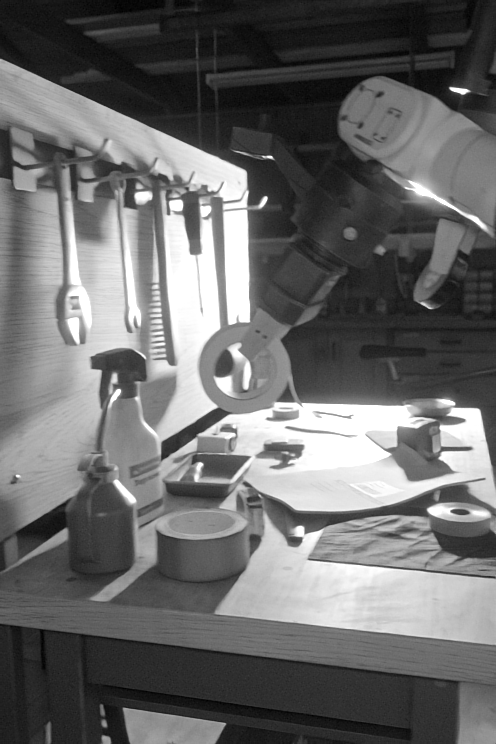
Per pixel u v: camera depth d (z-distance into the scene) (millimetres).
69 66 4948
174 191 1250
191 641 715
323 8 2704
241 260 1709
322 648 679
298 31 3974
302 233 716
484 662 640
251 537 898
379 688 731
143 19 3732
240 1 3543
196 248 1186
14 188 784
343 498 1034
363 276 5090
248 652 700
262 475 1175
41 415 875
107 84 5137
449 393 4441
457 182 582
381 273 5006
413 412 1572
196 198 1176
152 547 880
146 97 4818
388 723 734
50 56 4848
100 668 816
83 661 817
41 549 881
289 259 704
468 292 4743
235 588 762
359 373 4578
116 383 944
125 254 930
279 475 1158
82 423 974
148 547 880
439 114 600
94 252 998
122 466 928
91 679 821
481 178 558
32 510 859
